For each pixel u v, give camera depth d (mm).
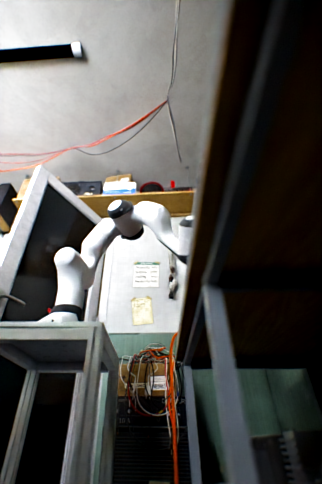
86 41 1741
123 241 2373
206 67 1851
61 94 2007
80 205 2240
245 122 294
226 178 378
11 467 923
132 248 2319
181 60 1819
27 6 1605
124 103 2054
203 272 584
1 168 2558
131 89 1972
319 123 312
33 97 2028
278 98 262
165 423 1281
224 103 295
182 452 1193
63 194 2104
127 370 1443
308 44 251
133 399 1346
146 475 1155
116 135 2268
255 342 974
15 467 941
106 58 1816
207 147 341
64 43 1751
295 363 1130
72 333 782
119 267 2209
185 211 2475
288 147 337
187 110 2091
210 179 380
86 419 655
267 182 383
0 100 2049
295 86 280
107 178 2560
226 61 263
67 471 1384
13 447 962
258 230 468
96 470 1431
